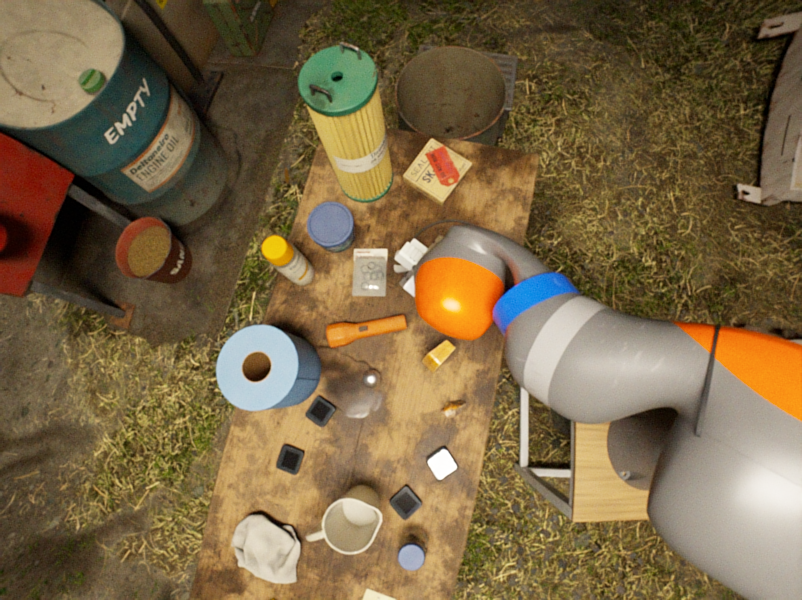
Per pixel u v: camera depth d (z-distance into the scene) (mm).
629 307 1836
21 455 1882
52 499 1822
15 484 1853
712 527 321
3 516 1826
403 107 1646
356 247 1092
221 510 965
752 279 1815
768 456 308
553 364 449
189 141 1780
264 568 867
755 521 307
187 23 2049
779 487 303
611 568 1590
